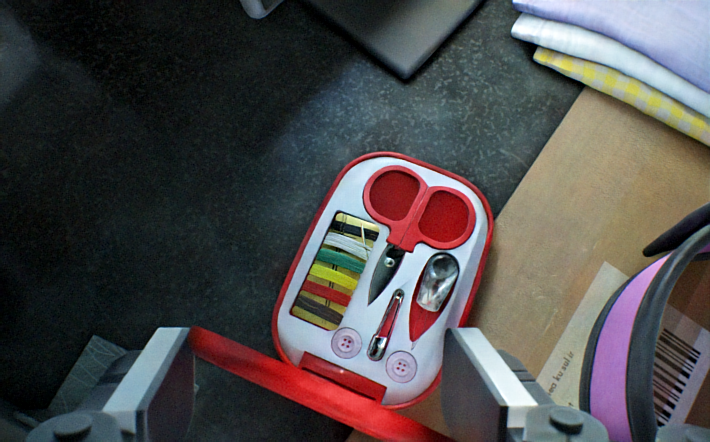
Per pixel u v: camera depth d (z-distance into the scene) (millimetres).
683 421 191
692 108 218
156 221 202
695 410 192
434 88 230
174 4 233
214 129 216
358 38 229
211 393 185
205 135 215
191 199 206
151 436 90
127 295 193
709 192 221
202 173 209
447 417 125
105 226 200
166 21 230
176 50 226
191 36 228
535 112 231
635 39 214
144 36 226
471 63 236
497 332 195
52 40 222
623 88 221
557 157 220
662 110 218
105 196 203
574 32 226
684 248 162
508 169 221
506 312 198
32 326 187
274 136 217
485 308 198
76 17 227
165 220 202
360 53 233
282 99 223
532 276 203
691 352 199
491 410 96
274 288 198
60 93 215
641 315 158
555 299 201
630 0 229
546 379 191
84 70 219
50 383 181
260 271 199
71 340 186
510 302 199
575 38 225
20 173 203
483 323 196
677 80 215
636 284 182
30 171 204
